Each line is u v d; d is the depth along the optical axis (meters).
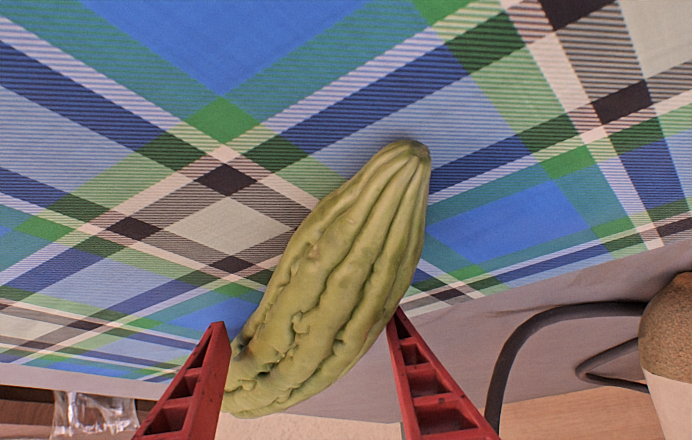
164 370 0.284
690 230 0.177
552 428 0.483
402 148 0.108
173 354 0.258
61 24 0.084
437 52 0.096
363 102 0.107
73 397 0.726
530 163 0.132
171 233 0.149
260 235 0.154
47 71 0.093
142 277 0.174
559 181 0.141
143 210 0.136
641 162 0.136
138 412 0.751
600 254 0.189
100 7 0.082
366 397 0.417
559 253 0.185
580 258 0.191
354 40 0.092
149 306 0.198
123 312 0.201
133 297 0.188
